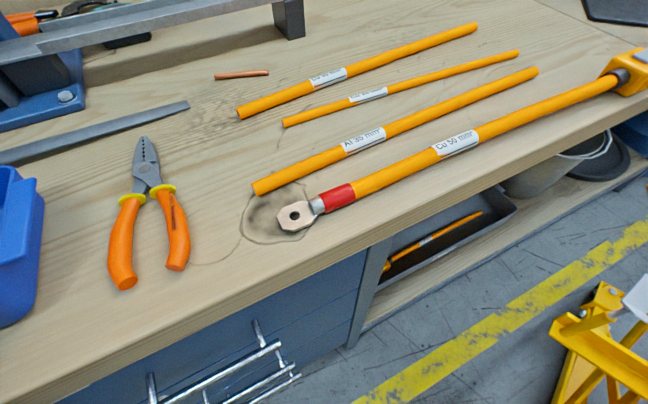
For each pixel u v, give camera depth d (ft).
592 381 2.471
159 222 0.893
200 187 0.967
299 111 1.182
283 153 1.049
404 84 1.225
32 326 0.726
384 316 2.915
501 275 3.737
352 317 2.193
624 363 1.769
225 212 0.909
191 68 1.377
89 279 0.793
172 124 1.151
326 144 1.071
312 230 0.867
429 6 1.704
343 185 0.890
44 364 0.677
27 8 1.787
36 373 0.667
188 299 0.757
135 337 0.708
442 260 3.179
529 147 1.043
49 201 0.946
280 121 1.149
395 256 3.121
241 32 1.568
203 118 1.168
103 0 1.732
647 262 3.799
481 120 1.130
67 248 0.848
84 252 0.840
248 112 1.140
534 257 3.868
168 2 1.312
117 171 1.015
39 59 1.137
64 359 0.683
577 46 1.424
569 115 1.137
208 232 0.869
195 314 0.749
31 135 1.130
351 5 1.731
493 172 1.003
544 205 3.560
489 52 1.408
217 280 0.785
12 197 0.772
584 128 1.113
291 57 1.415
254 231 0.868
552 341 3.291
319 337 2.103
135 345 0.721
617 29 1.510
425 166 0.962
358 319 2.282
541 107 1.060
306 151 1.053
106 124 1.113
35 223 0.845
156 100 1.241
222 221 0.890
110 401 1.174
